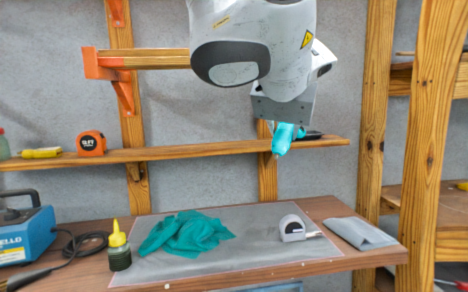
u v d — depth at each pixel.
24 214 0.703
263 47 0.351
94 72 0.542
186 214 0.894
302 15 0.324
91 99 0.867
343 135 1.024
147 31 0.854
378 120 0.933
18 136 0.856
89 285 0.597
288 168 1.016
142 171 0.894
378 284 1.063
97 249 0.709
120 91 0.749
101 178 0.918
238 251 0.690
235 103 0.938
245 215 0.876
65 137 0.877
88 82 0.856
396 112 1.039
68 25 0.819
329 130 1.012
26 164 0.734
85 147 0.778
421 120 0.754
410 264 0.834
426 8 0.728
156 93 0.893
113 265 0.631
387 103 1.026
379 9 0.886
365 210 1.026
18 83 0.829
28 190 0.736
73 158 0.764
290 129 0.648
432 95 0.717
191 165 0.957
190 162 0.954
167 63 0.579
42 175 0.888
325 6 0.923
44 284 0.613
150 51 0.576
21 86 0.831
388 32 0.879
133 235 0.789
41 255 0.718
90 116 0.876
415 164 0.784
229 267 0.632
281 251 0.684
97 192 0.925
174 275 0.614
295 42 0.351
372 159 0.966
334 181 1.056
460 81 0.704
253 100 0.520
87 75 0.541
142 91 0.885
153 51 0.577
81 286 0.595
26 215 0.696
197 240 0.697
